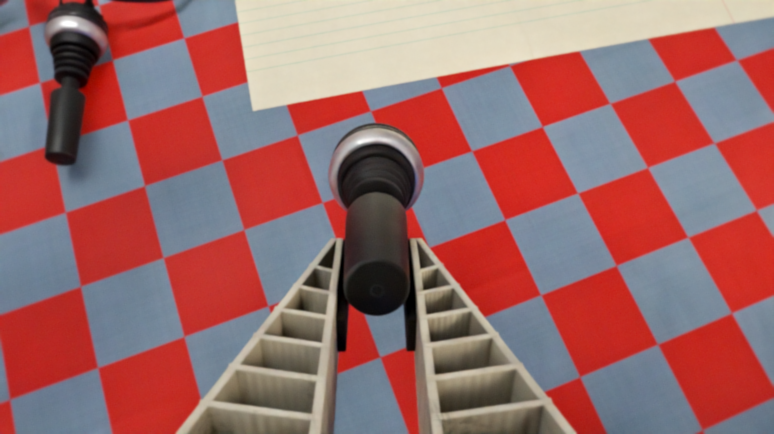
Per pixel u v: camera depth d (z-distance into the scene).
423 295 0.129
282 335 0.125
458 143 0.303
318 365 0.114
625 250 0.284
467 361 0.116
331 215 0.289
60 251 0.282
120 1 0.309
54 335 0.268
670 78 0.318
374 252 0.124
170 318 0.271
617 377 0.263
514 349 0.267
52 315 0.272
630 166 0.299
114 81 0.315
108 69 0.318
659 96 0.314
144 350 0.266
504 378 0.107
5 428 0.254
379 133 0.180
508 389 0.108
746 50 0.325
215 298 0.275
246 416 0.096
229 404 0.097
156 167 0.298
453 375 0.104
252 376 0.105
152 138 0.304
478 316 0.121
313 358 0.113
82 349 0.266
